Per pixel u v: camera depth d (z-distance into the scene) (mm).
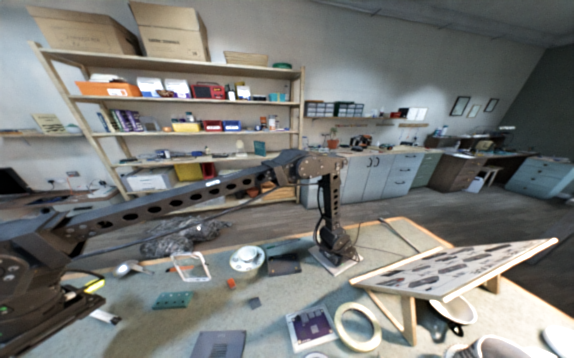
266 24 1540
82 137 1600
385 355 387
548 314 473
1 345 209
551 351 397
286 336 419
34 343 225
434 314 449
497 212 2120
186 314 462
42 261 183
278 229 1751
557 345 393
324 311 471
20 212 1578
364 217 1979
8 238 170
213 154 1919
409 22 1841
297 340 403
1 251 170
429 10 1781
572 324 450
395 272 526
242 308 478
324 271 596
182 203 256
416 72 2150
